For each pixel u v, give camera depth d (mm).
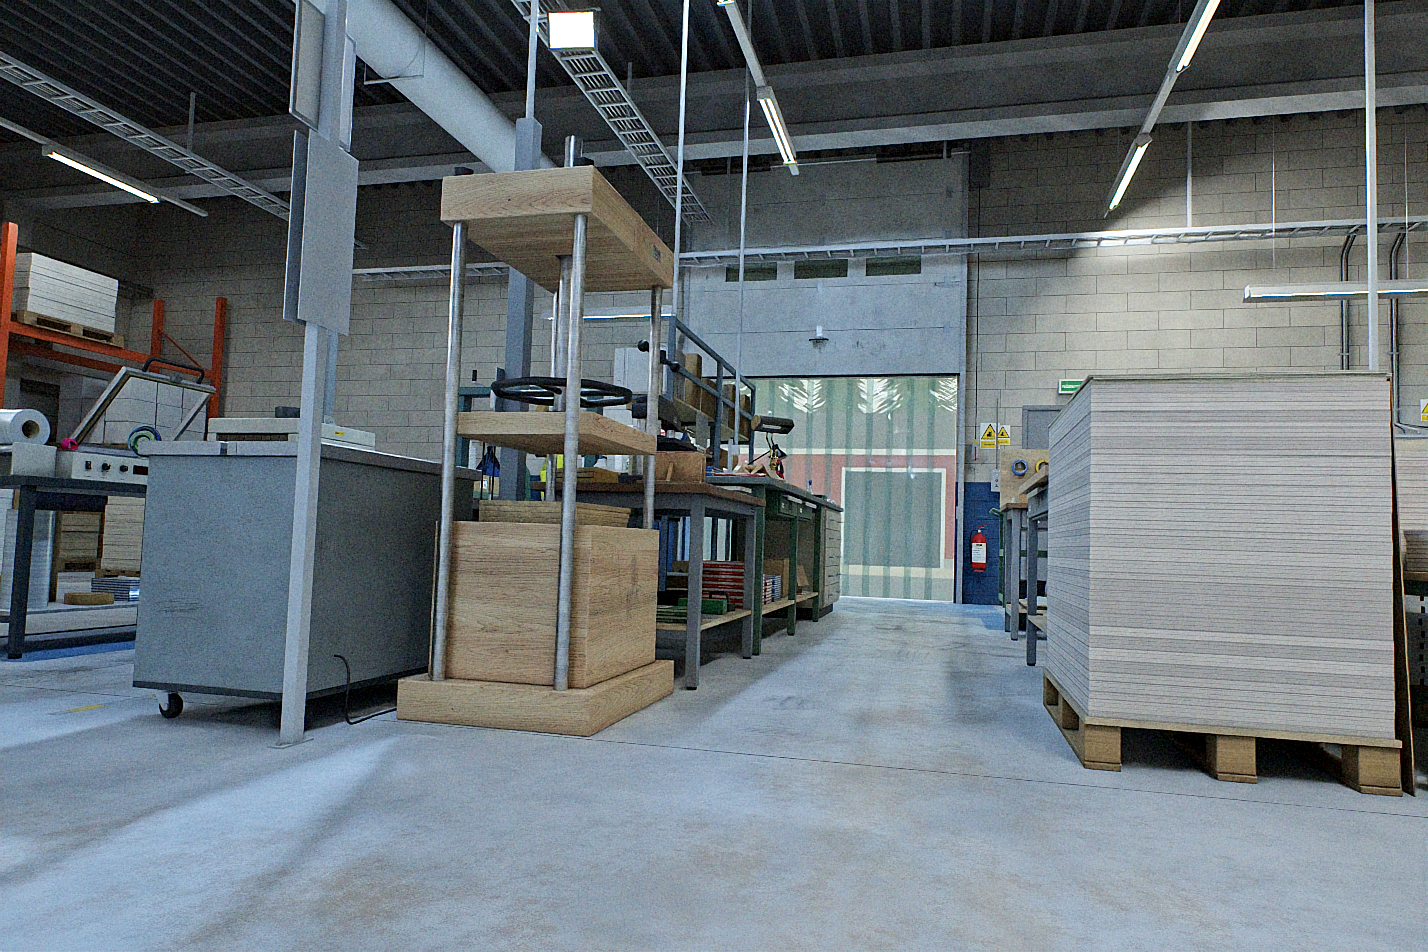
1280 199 9059
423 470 2966
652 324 3377
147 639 2573
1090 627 2382
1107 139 9511
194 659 2529
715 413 6849
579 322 2650
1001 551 7245
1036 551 4502
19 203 10646
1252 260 9085
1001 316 9656
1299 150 9049
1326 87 7161
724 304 10349
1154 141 9395
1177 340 9207
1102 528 2392
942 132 8054
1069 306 9491
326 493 2532
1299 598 2266
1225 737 2285
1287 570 2276
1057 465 3120
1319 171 8989
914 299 9814
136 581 4347
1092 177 9522
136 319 12555
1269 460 2305
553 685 2651
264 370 11964
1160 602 2344
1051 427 3305
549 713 2562
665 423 4438
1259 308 9039
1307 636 2257
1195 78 7511
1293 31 7293
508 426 2767
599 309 9783
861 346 9923
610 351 10752
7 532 3795
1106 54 7676
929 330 9751
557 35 6150
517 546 2710
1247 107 7429
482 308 11218
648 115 8720
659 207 10722
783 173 10281
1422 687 3121
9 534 3789
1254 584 2294
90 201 10501
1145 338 9284
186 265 12404
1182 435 2359
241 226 12218
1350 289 7948
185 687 2530
